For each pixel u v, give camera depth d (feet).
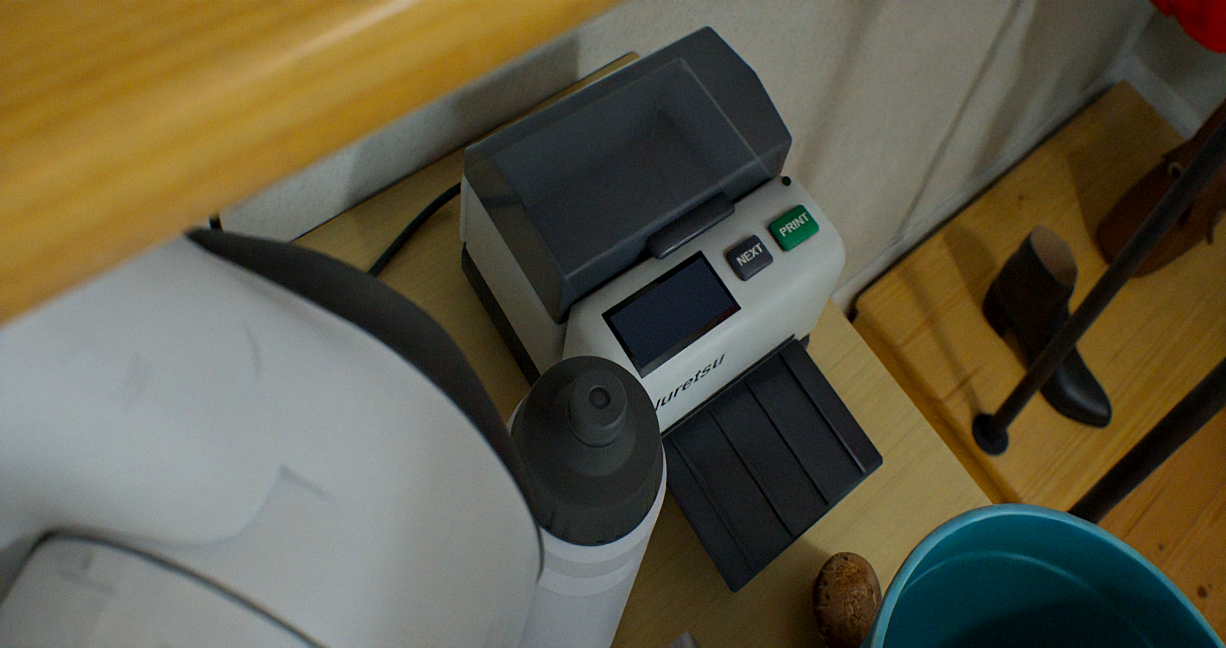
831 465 1.846
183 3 0.420
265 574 0.530
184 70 0.403
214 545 0.531
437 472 0.602
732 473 1.803
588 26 2.328
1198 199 5.376
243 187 0.449
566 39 2.300
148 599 0.515
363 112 0.472
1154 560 5.459
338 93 0.453
